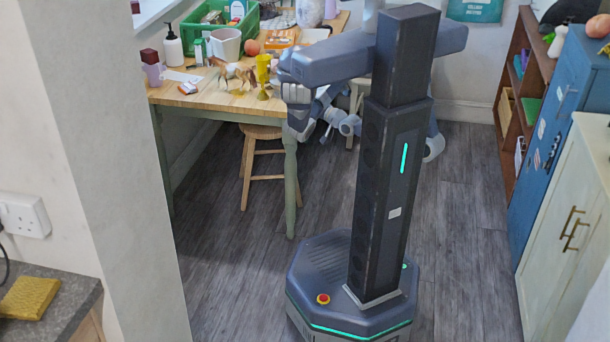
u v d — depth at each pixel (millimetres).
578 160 1597
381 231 1604
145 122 1135
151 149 1181
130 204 1121
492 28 2966
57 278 1067
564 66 1853
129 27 1015
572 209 1469
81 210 951
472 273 2246
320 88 1775
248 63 2395
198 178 2924
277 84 2042
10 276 1077
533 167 2072
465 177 2831
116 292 1116
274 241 2464
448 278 2227
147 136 1153
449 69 3177
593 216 1403
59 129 850
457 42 1440
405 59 1281
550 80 2003
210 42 2302
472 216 2559
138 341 1259
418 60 1302
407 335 1902
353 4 3116
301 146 3164
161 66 2183
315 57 1288
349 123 1824
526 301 1920
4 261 1115
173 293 1435
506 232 2453
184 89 2153
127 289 1164
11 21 743
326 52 1312
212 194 2793
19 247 1086
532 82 2540
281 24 2824
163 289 1363
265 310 2121
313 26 2670
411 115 1378
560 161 1748
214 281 2266
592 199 1427
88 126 928
